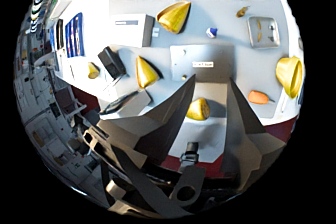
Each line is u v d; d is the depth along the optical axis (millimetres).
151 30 265
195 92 274
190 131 403
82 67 468
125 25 242
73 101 2626
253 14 151
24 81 843
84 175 2087
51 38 621
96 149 55
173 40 256
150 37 271
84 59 438
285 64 106
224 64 217
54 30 616
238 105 50
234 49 203
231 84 69
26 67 878
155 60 291
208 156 415
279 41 120
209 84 253
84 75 480
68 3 389
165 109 62
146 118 56
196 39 234
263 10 129
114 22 252
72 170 1637
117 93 396
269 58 161
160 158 58
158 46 275
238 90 62
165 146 61
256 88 198
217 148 378
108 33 328
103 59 316
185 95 70
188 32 236
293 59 70
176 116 64
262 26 146
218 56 218
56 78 1672
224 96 244
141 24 226
